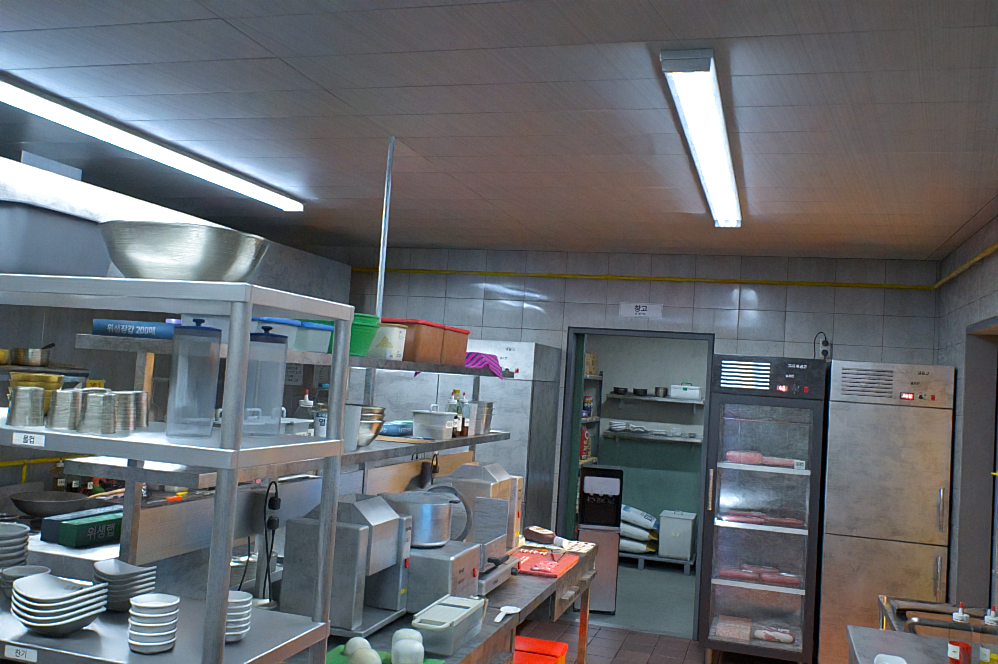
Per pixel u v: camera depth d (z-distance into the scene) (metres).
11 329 4.886
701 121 3.096
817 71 2.626
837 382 5.314
